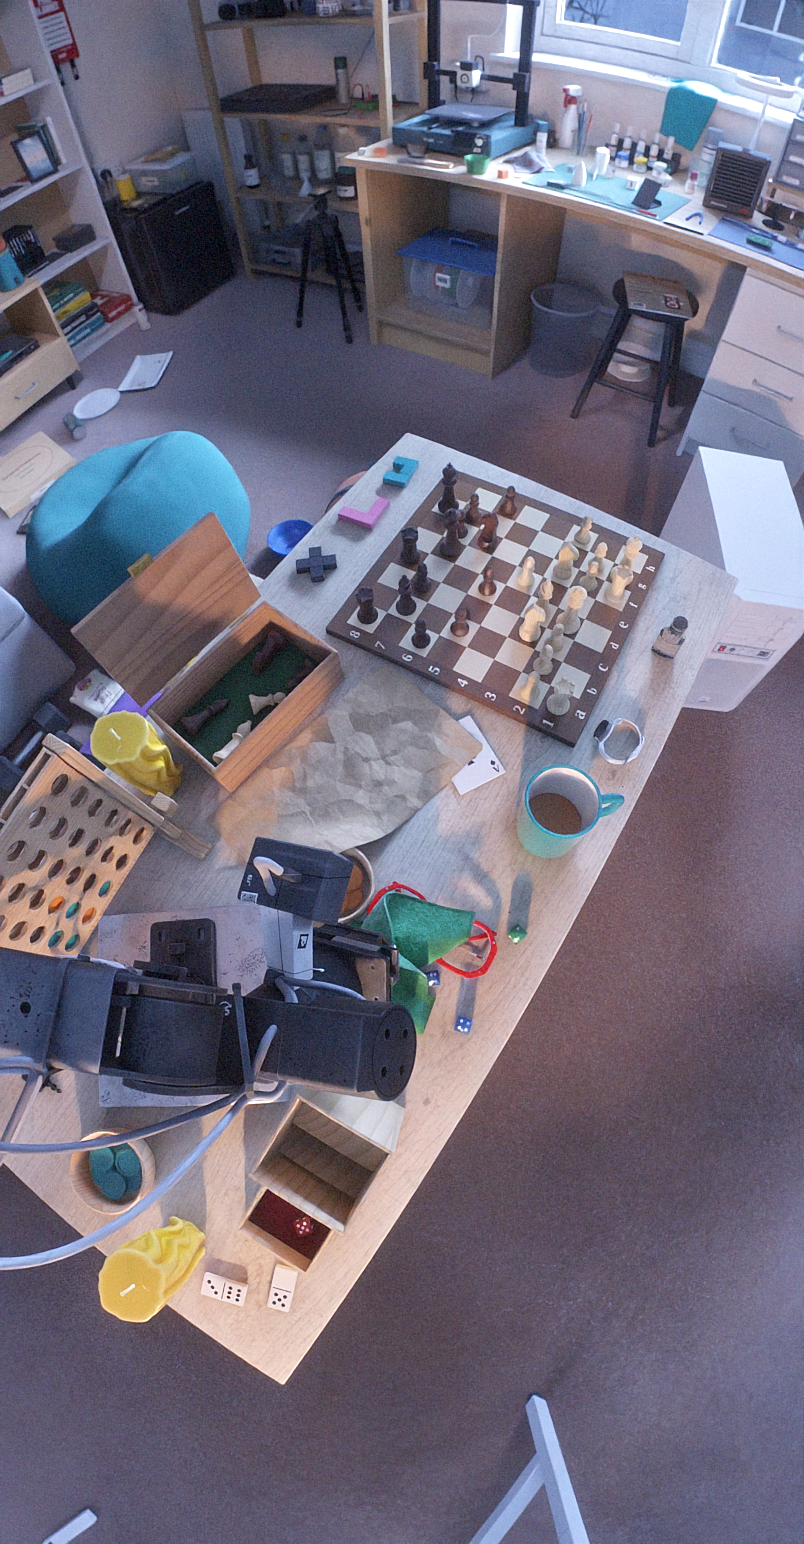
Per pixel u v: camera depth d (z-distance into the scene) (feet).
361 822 2.304
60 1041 0.928
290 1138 1.605
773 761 5.051
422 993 2.046
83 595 4.734
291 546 5.923
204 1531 2.892
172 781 2.305
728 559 3.872
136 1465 3.079
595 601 2.635
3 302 5.512
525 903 2.208
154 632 2.155
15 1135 0.891
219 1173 1.875
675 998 4.363
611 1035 4.283
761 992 4.355
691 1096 4.100
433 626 2.590
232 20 4.652
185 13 5.119
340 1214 1.367
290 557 2.799
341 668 2.470
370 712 2.487
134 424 6.822
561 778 2.145
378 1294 3.643
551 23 4.394
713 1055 4.200
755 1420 3.157
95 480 5.204
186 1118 1.003
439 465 3.017
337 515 2.893
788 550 3.916
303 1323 1.689
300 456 6.455
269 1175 1.373
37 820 1.581
